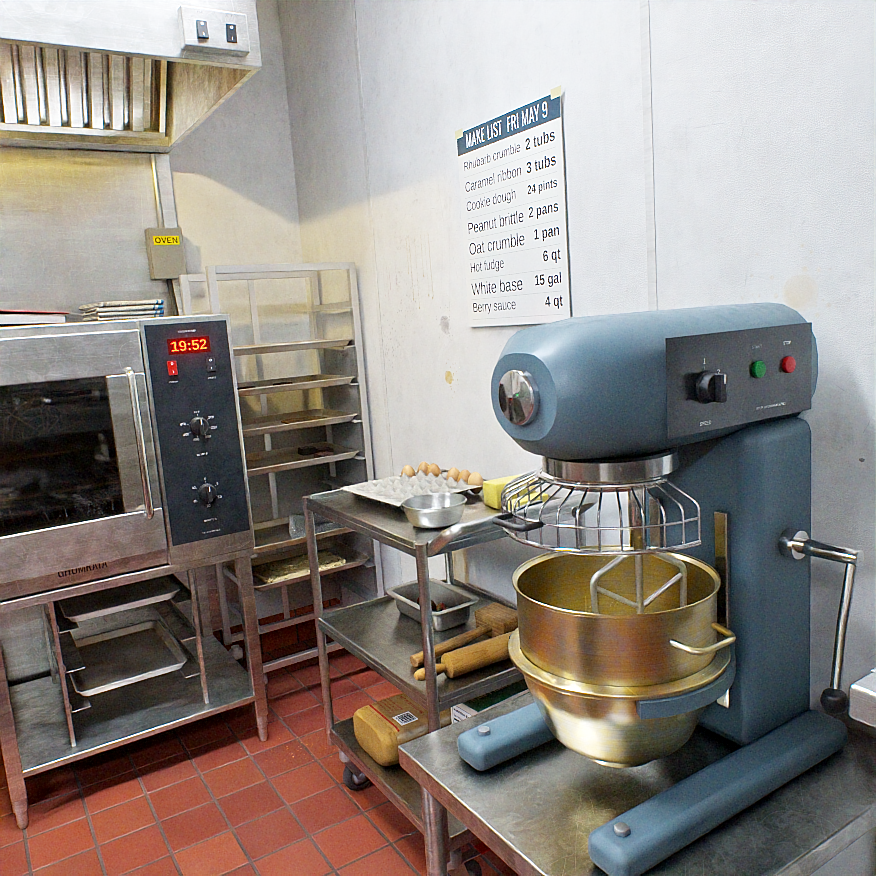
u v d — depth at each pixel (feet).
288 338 10.156
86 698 7.410
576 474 3.653
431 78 7.075
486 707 5.897
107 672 7.939
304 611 10.631
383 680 9.354
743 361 3.715
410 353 8.127
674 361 3.452
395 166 7.836
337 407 9.907
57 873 6.353
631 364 3.373
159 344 7.067
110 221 8.830
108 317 7.472
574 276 5.859
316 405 10.462
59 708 8.046
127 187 8.892
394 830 6.590
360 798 7.067
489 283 6.720
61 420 8.313
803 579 4.235
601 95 5.367
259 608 10.299
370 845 6.424
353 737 6.953
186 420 7.265
